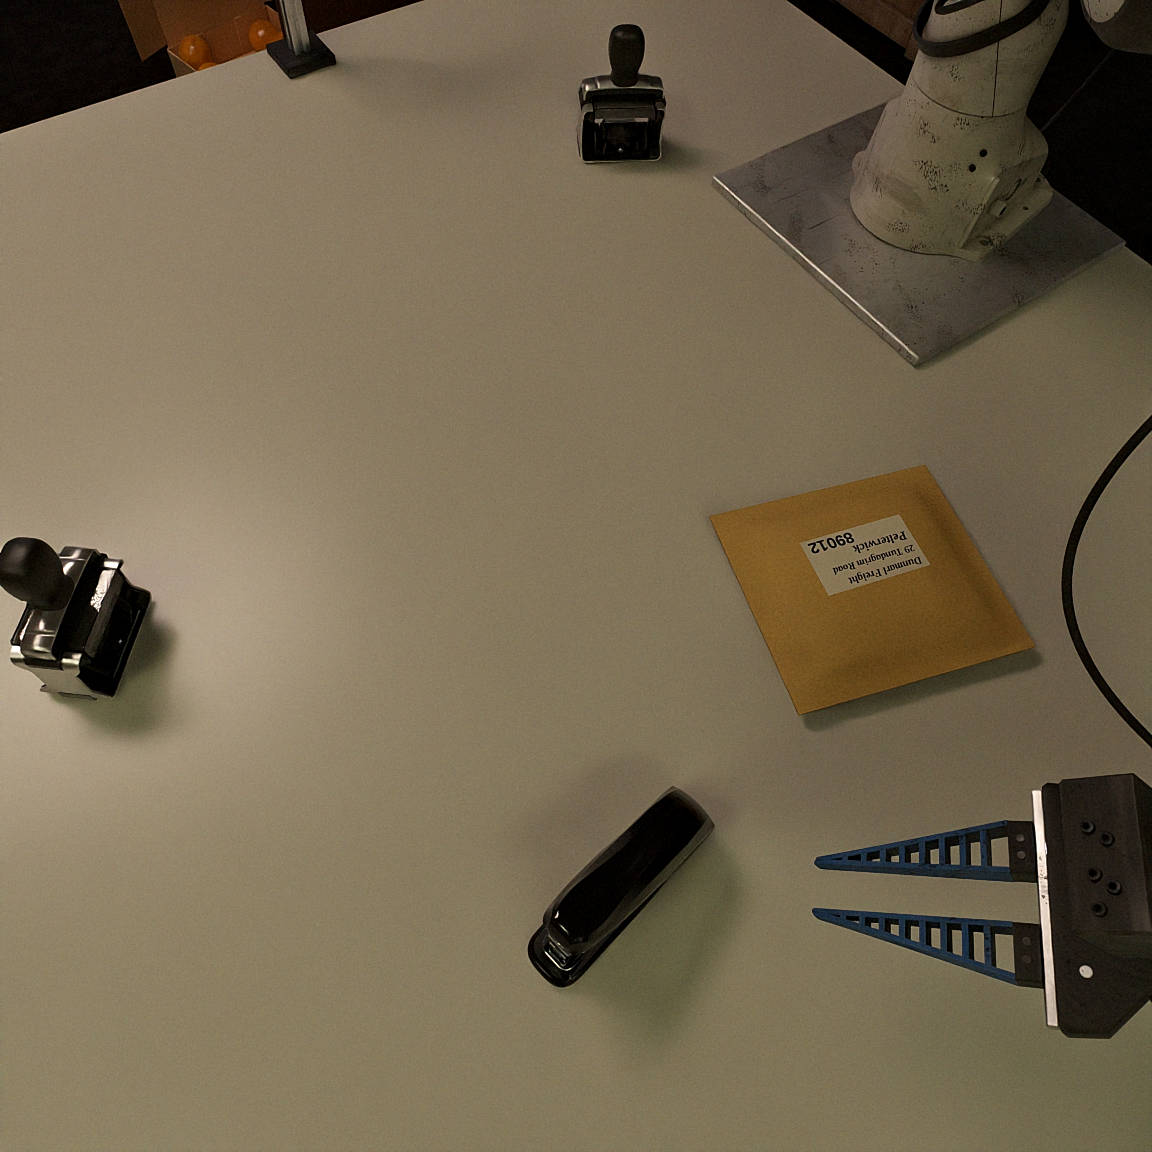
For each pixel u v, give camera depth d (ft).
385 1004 1.902
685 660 2.329
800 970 1.968
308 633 2.324
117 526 2.460
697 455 2.661
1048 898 1.542
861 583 2.348
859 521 2.451
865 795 2.170
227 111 3.383
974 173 2.856
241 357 2.780
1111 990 1.416
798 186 3.231
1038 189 3.233
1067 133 8.151
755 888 2.051
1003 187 2.983
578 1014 1.908
